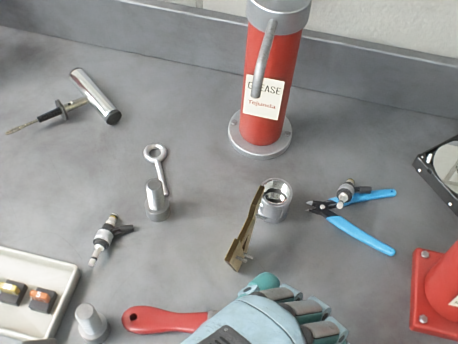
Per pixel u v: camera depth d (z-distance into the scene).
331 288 0.614
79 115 0.739
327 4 0.680
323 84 0.771
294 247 0.641
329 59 0.729
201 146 0.719
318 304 0.455
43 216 0.648
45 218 0.647
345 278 0.622
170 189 0.679
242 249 0.581
